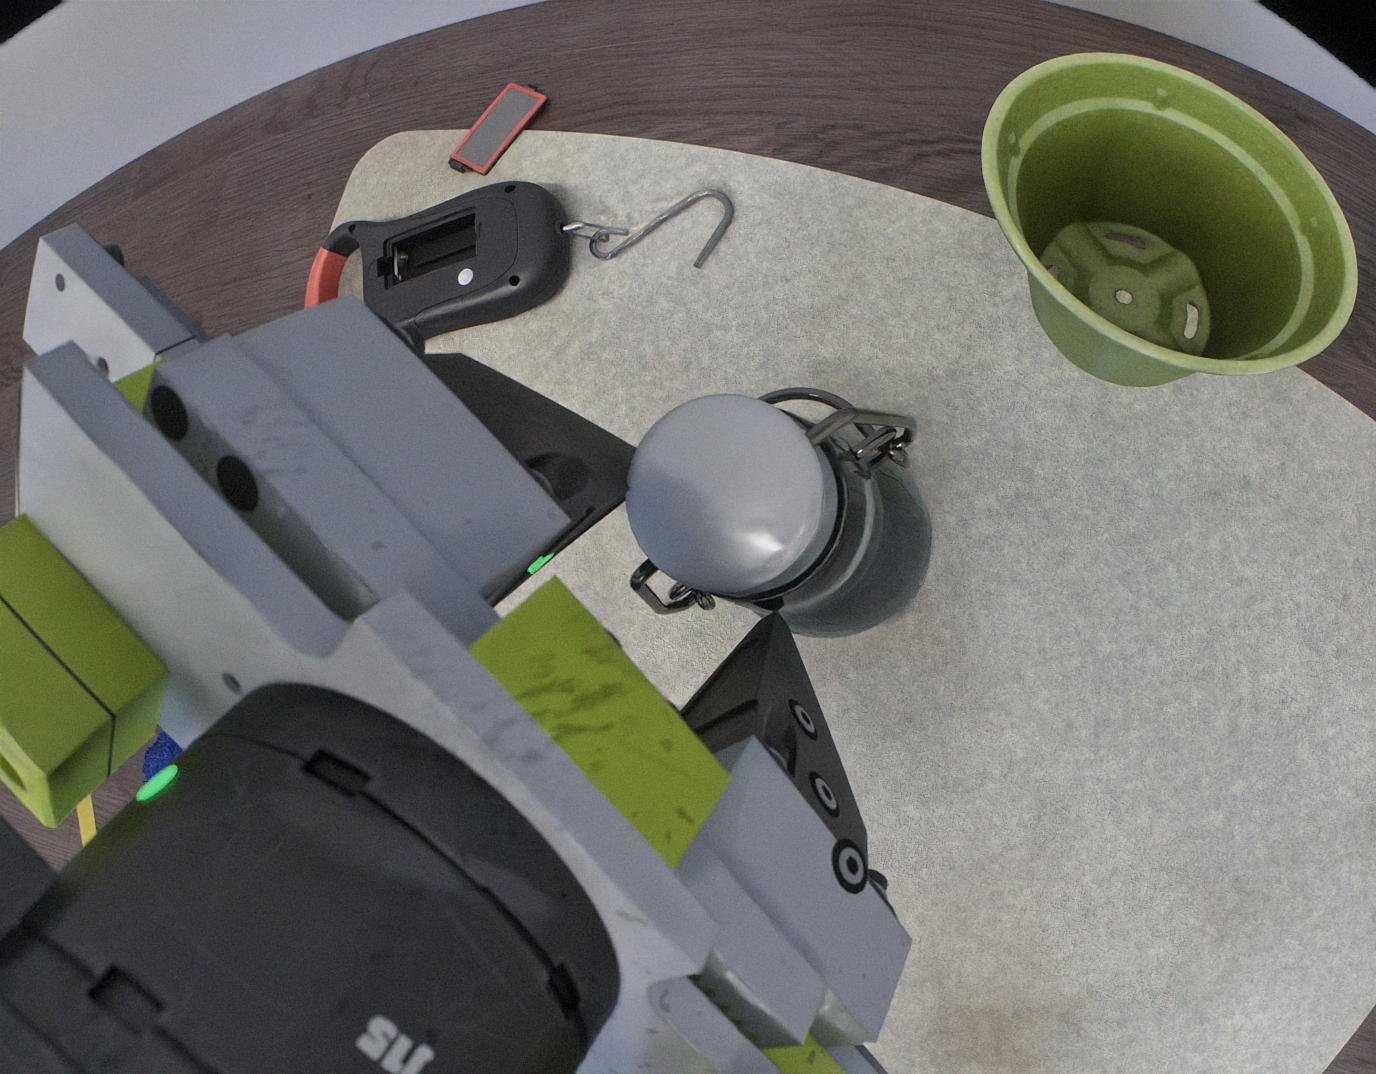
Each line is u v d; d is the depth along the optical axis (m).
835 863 0.109
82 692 0.071
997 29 0.136
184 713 0.085
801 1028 0.097
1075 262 0.171
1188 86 0.082
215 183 0.249
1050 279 0.123
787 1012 0.096
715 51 0.173
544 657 0.069
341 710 0.065
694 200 0.202
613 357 0.238
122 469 0.056
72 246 0.058
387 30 0.184
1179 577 0.204
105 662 0.073
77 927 0.051
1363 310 0.138
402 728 0.065
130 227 0.272
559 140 0.204
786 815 0.105
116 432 0.055
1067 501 0.209
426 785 0.064
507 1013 0.066
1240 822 0.225
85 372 0.053
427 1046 0.059
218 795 0.059
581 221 0.207
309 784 0.060
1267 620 0.197
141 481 0.057
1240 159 0.096
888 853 0.278
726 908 0.093
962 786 0.258
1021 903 0.266
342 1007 0.055
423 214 0.213
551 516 0.088
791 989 0.097
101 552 0.067
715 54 0.174
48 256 0.057
